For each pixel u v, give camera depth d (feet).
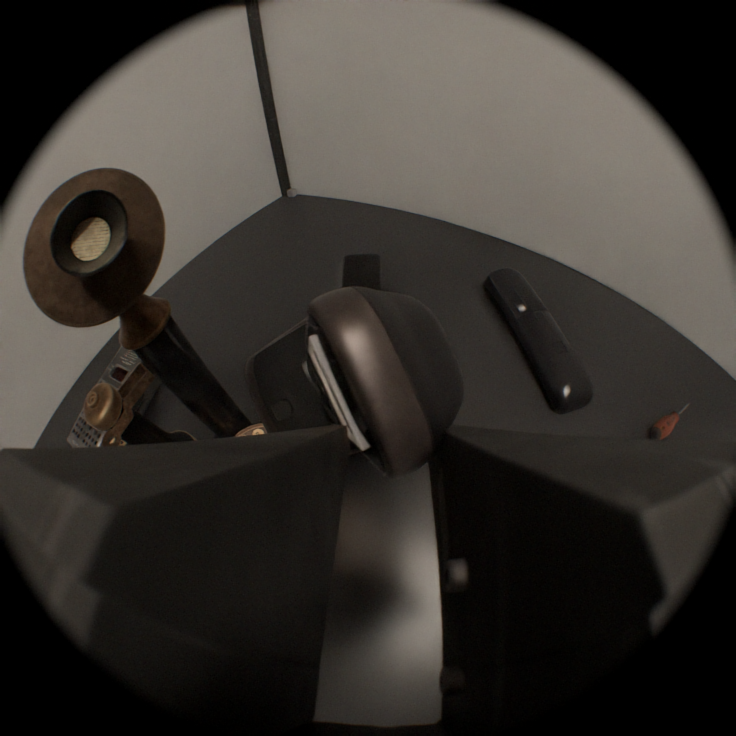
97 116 0.633
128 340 0.459
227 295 1.465
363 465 0.936
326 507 0.210
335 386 0.285
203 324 1.358
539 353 1.027
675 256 0.900
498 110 0.996
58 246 0.222
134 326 0.453
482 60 0.786
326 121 1.509
